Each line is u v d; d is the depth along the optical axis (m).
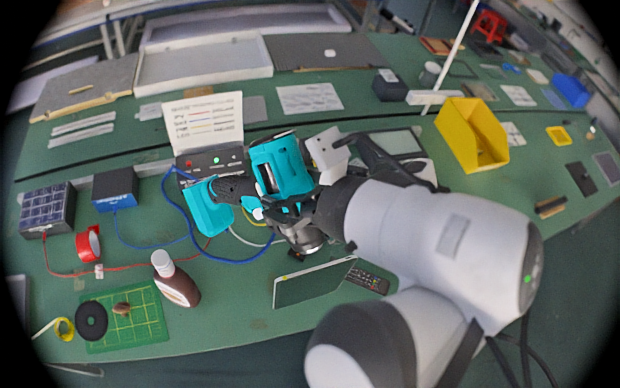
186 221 0.908
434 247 0.232
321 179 0.360
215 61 1.354
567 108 1.775
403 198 0.273
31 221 0.727
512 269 0.187
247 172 0.972
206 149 1.007
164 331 0.726
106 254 0.808
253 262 0.882
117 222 0.870
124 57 1.267
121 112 1.117
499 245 0.197
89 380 1.140
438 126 1.307
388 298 0.246
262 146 0.423
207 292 0.812
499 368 1.499
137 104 1.151
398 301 0.235
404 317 0.210
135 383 1.209
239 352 1.415
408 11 3.914
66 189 0.818
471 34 3.926
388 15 2.470
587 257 2.044
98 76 1.175
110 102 1.141
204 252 0.860
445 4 4.513
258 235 0.929
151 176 0.979
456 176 1.178
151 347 0.697
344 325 0.206
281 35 1.516
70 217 0.808
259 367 1.390
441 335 0.212
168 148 1.051
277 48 1.439
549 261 1.965
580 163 1.423
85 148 0.996
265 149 0.425
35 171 0.900
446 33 3.716
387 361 0.179
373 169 1.078
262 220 0.958
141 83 1.220
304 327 0.803
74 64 2.197
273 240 0.928
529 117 1.548
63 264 0.754
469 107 1.302
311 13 2.965
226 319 0.781
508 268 0.189
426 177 0.328
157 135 1.076
